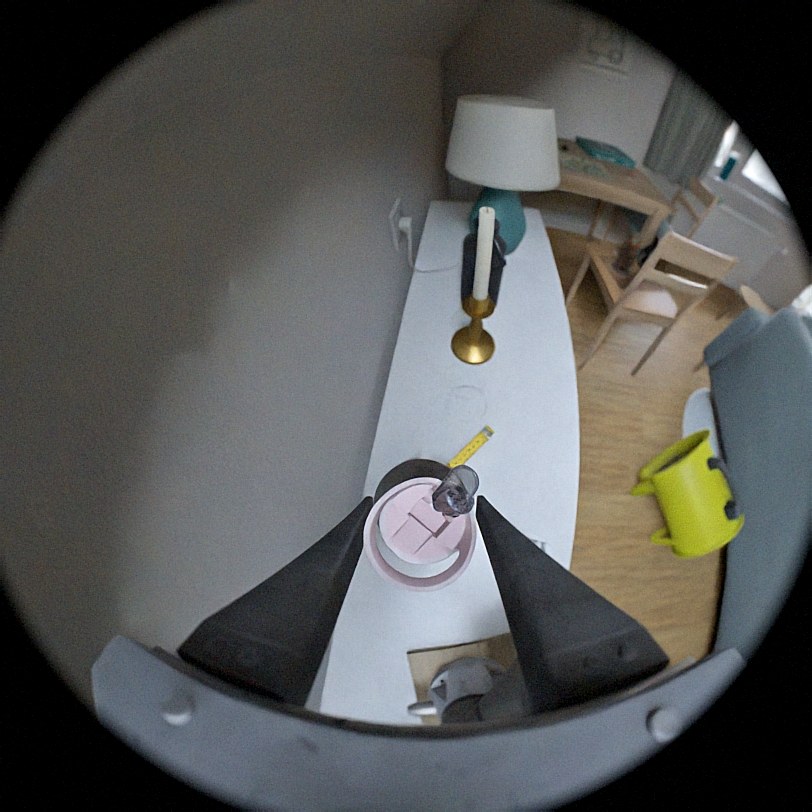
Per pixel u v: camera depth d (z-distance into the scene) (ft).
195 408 0.468
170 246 0.334
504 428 1.478
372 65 0.747
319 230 0.808
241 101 0.320
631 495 3.050
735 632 1.074
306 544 0.989
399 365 1.731
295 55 0.345
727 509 1.558
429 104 2.145
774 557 1.014
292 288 0.742
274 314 0.686
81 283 0.198
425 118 2.045
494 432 1.446
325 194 0.780
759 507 1.496
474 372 1.637
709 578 2.069
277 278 0.665
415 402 1.619
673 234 1.457
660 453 3.158
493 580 1.170
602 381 3.816
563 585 0.197
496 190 1.530
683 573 2.294
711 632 1.623
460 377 1.638
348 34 0.414
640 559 2.633
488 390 1.579
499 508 1.316
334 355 1.094
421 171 2.189
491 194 1.562
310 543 1.023
